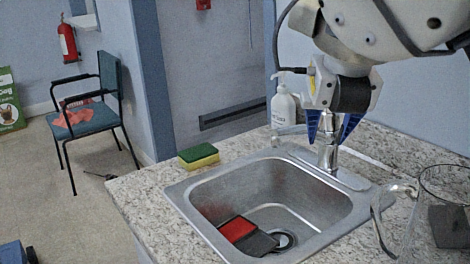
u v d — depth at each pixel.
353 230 0.715
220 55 2.634
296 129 0.795
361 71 0.426
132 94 2.605
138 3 2.097
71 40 3.631
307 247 0.679
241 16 2.625
